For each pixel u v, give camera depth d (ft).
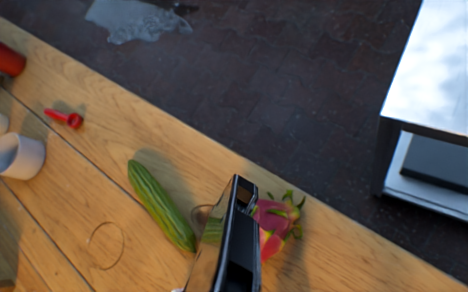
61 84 2.198
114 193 1.710
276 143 4.785
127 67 6.626
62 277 1.673
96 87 2.040
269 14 5.590
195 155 1.581
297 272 1.230
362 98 4.482
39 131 2.133
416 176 3.369
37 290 1.713
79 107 2.046
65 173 1.908
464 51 1.671
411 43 1.793
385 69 4.480
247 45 5.570
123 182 1.709
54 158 1.989
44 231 1.838
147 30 6.743
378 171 2.857
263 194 1.382
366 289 1.124
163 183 1.605
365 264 1.149
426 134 1.736
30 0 9.176
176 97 5.838
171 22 6.529
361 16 4.880
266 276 1.271
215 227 0.408
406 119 1.679
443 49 1.715
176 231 1.374
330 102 4.648
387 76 4.438
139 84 6.325
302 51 5.097
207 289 0.269
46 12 8.617
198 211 1.479
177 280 1.414
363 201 4.065
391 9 4.725
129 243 1.574
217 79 5.602
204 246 0.408
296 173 4.522
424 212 3.769
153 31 6.657
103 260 1.604
